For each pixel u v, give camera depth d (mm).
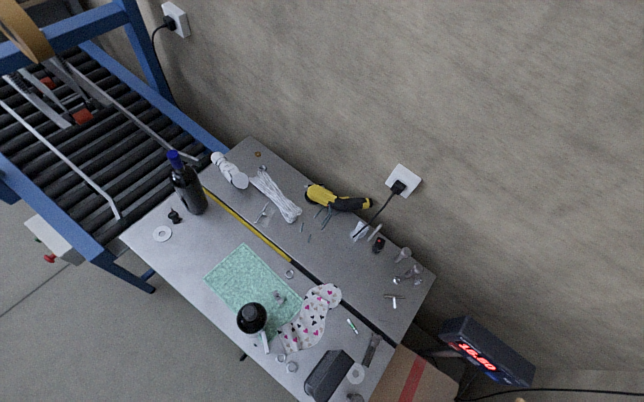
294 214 1045
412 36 634
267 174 1099
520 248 852
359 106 858
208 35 1065
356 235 1054
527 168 677
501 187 753
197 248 968
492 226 860
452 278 1171
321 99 934
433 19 587
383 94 779
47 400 1305
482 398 1317
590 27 461
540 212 734
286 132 1185
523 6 492
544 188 685
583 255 742
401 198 1026
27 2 1278
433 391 1155
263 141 1351
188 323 1534
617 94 495
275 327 899
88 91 1061
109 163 1220
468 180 801
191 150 1289
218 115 1450
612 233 660
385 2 620
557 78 530
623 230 641
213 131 1619
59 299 1483
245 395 1438
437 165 831
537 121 598
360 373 883
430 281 1058
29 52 821
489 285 1057
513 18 510
